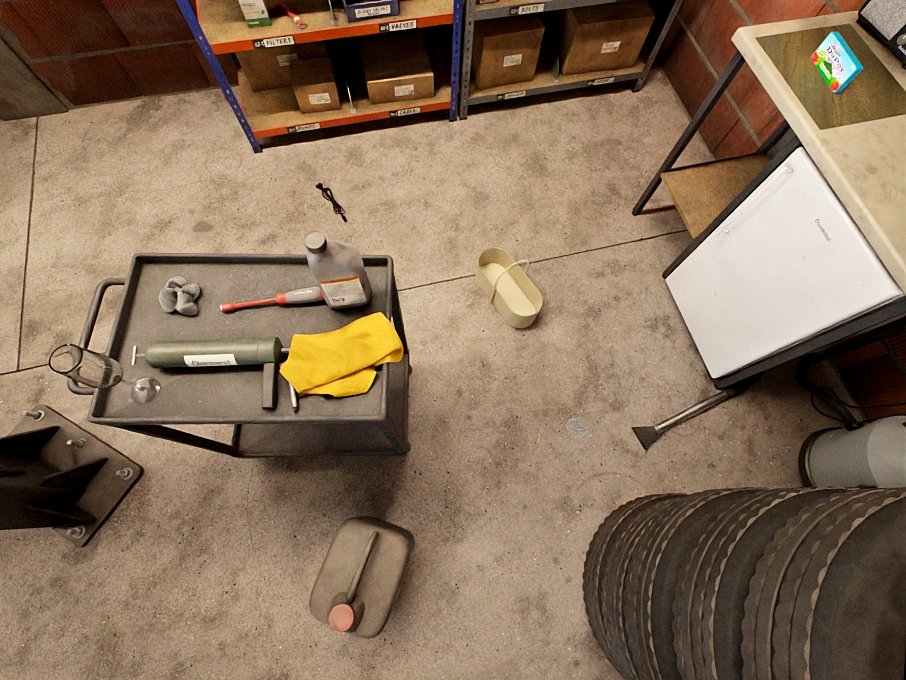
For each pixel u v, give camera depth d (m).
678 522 1.090
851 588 0.637
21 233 1.969
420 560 1.579
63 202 2.035
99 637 1.454
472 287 1.978
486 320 1.924
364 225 2.067
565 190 2.195
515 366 1.855
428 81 2.118
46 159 2.116
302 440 1.543
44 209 2.018
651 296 2.005
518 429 1.762
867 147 1.190
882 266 1.121
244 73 2.204
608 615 1.278
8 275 1.894
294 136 2.236
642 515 1.387
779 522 0.870
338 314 1.015
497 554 1.598
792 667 0.642
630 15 2.101
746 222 1.483
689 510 1.102
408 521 1.623
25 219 1.995
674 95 2.463
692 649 0.871
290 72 2.124
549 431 1.765
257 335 0.988
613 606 1.244
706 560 0.915
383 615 1.244
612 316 1.959
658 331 1.944
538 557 1.600
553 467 1.716
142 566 1.532
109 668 1.426
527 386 1.827
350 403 0.944
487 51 2.053
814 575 0.673
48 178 2.078
